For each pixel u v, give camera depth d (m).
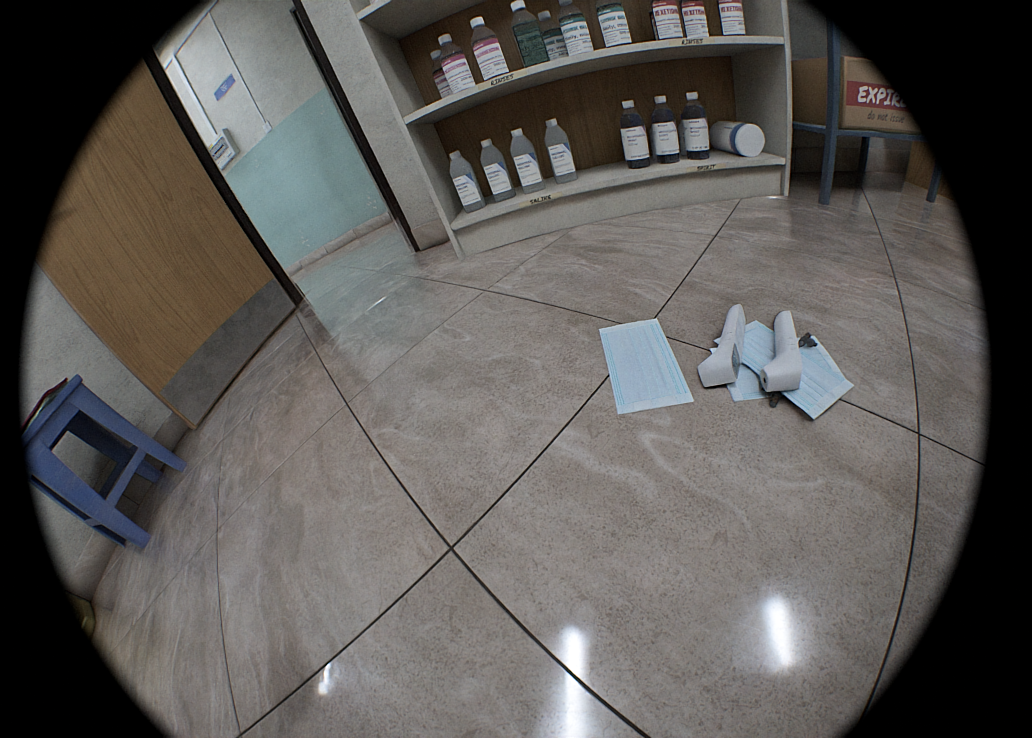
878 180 0.578
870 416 0.219
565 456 0.347
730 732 0.117
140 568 0.433
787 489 0.224
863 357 0.264
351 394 0.599
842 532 0.173
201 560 0.398
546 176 0.964
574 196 0.784
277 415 0.665
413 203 1.077
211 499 0.524
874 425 0.211
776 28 0.343
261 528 0.413
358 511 0.383
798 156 0.726
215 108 1.518
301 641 0.262
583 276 0.618
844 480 0.199
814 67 0.390
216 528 0.450
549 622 0.229
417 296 0.844
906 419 0.192
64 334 0.475
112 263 0.555
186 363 0.848
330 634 0.264
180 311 0.829
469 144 0.896
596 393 0.395
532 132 0.856
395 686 0.214
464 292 0.749
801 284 0.392
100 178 0.452
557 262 0.704
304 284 1.919
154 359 0.723
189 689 0.215
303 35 1.278
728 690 0.140
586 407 0.385
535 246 0.823
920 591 0.101
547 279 0.657
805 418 0.259
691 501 0.260
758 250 0.496
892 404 0.211
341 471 0.449
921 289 0.270
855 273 0.358
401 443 0.449
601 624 0.214
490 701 0.190
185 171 0.779
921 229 0.351
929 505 0.134
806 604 0.154
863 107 0.353
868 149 0.592
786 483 0.228
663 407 0.344
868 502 0.174
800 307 0.362
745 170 0.639
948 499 0.123
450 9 0.542
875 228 0.416
